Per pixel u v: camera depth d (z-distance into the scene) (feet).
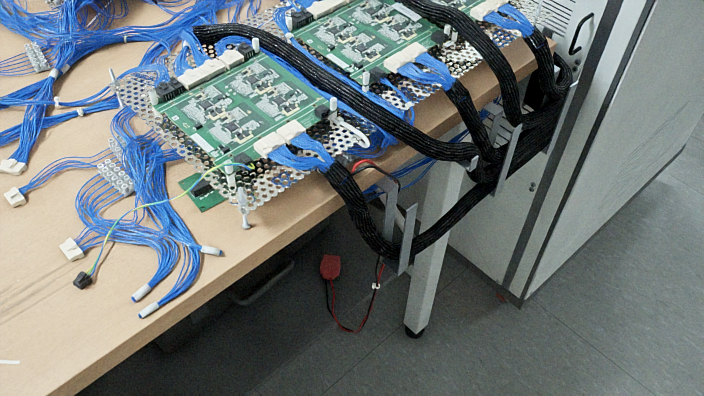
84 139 2.213
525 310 4.839
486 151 2.459
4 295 1.807
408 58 2.254
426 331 4.703
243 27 2.327
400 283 4.966
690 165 5.871
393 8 2.488
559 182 3.543
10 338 1.722
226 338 3.652
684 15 3.024
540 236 3.900
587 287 4.986
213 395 3.433
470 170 2.274
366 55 2.291
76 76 2.428
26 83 2.395
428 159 2.488
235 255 1.915
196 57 2.246
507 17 2.550
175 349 3.572
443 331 4.707
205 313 3.533
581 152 3.317
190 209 2.025
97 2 2.746
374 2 2.514
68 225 1.972
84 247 1.902
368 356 4.563
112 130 2.245
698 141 6.079
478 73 2.501
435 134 2.336
